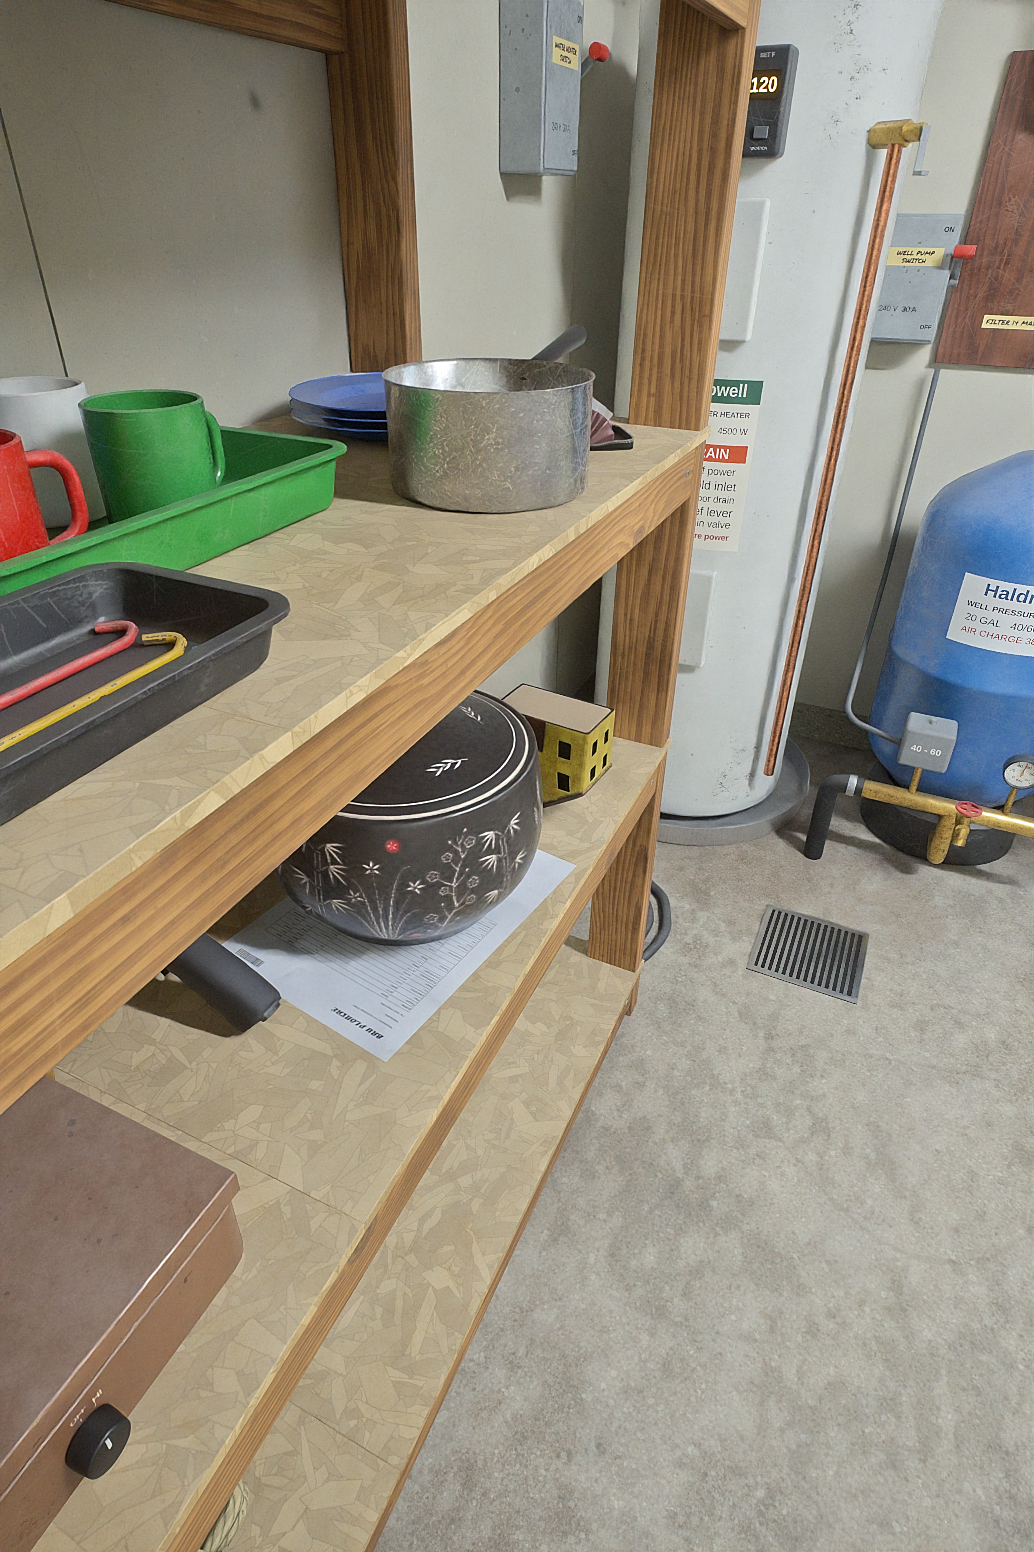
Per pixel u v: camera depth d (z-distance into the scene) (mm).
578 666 2328
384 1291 1043
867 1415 1037
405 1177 727
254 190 944
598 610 2368
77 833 352
